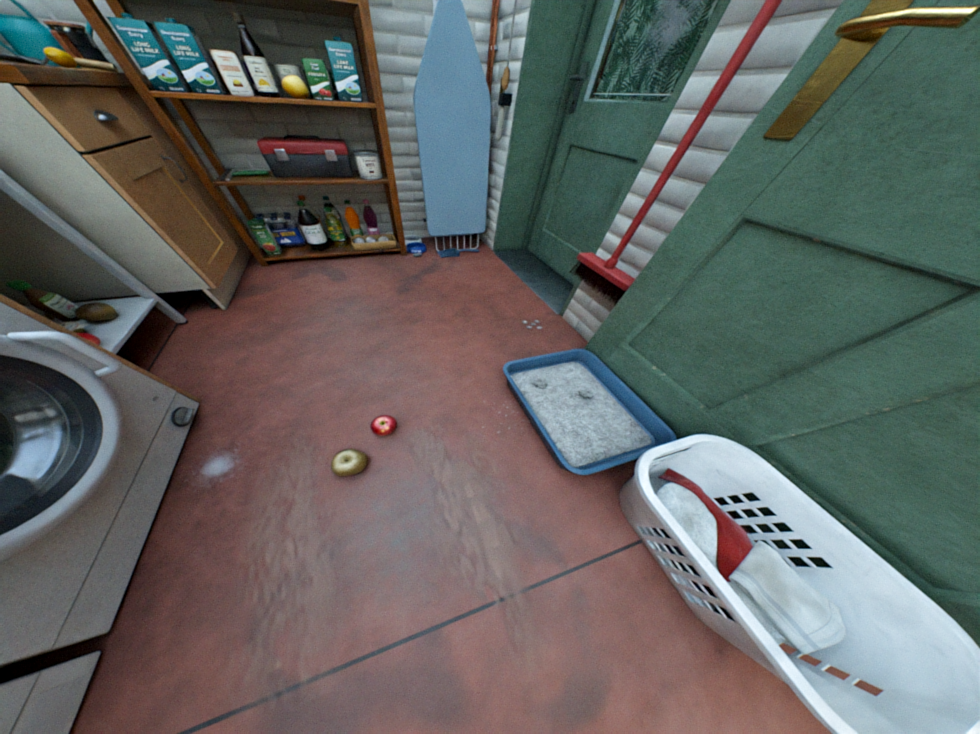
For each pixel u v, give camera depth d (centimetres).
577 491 74.4
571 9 103.6
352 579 58.8
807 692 35.6
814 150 42.2
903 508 45.5
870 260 41.2
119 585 54.0
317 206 165.8
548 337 123.0
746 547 55.1
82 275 98.7
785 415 55.2
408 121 144.2
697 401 71.9
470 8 118.3
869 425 46.2
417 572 60.1
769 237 50.5
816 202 43.5
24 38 88.4
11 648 39.5
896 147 36.1
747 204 51.0
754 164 48.6
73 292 102.5
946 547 42.6
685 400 74.0
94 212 85.3
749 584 49.3
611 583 60.3
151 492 65.1
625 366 89.8
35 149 71.7
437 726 45.6
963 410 37.9
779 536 57.6
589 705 47.9
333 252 165.0
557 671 50.6
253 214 158.3
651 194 71.6
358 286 147.4
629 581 60.8
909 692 39.3
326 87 109.0
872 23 31.9
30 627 41.7
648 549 64.9
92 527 52.3
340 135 141.4
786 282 50.2
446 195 159.0
